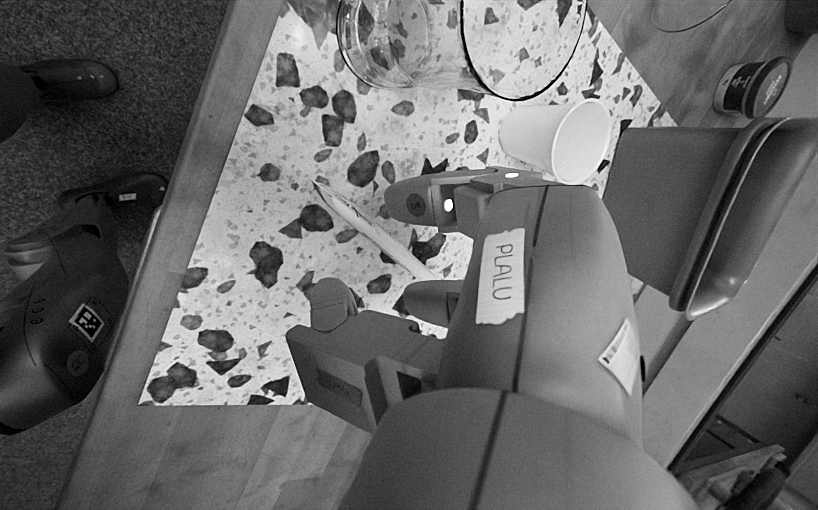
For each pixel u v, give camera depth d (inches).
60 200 31.72
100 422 11.02
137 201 34.53
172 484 13.11
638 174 16.89
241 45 9.03
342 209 10.24
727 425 102.28
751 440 98.42
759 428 133.31
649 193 16.59
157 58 32.26
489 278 3.25
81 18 29.30
